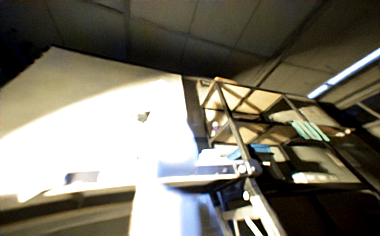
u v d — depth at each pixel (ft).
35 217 2.060
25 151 2.606
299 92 16.736
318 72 14.314
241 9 9.196
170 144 0.832
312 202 4.524
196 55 11.231
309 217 4.228
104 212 2.347
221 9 9.033
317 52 12.649
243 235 3.380
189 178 1.650
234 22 9.718
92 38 9.463
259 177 2.965
